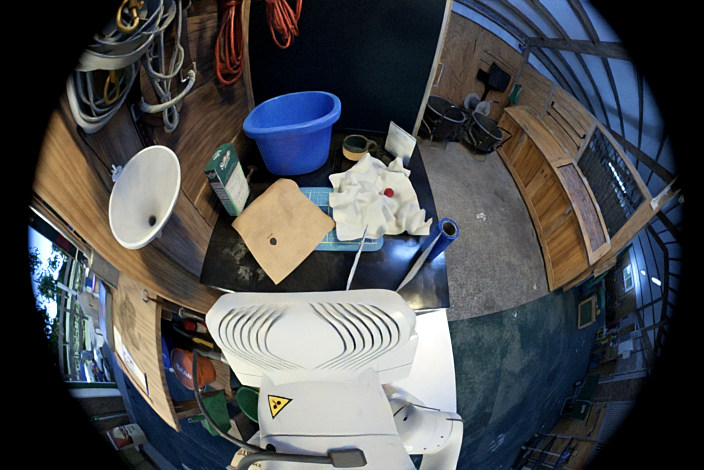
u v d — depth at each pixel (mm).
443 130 1871
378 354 68
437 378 407
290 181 477
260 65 358
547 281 1363
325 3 171
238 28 139
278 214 426
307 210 458
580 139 634
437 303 386
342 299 72
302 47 330
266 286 372
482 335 1113
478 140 1951
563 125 939
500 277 1364
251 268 386
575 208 870
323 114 526
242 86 376
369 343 65
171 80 91
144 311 243
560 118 938
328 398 56
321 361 64
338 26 268
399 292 394
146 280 173
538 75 872
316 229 435
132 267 129
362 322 66
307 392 58
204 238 384
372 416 52
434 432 114
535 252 1545
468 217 1641
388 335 66
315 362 63
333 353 64
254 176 515
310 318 62
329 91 493
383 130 631
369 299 73
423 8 161
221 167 319
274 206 427
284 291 372
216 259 383
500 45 1017
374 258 425
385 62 390
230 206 407
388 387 331
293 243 419
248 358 58
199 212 357
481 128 1744
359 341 64
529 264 1456
